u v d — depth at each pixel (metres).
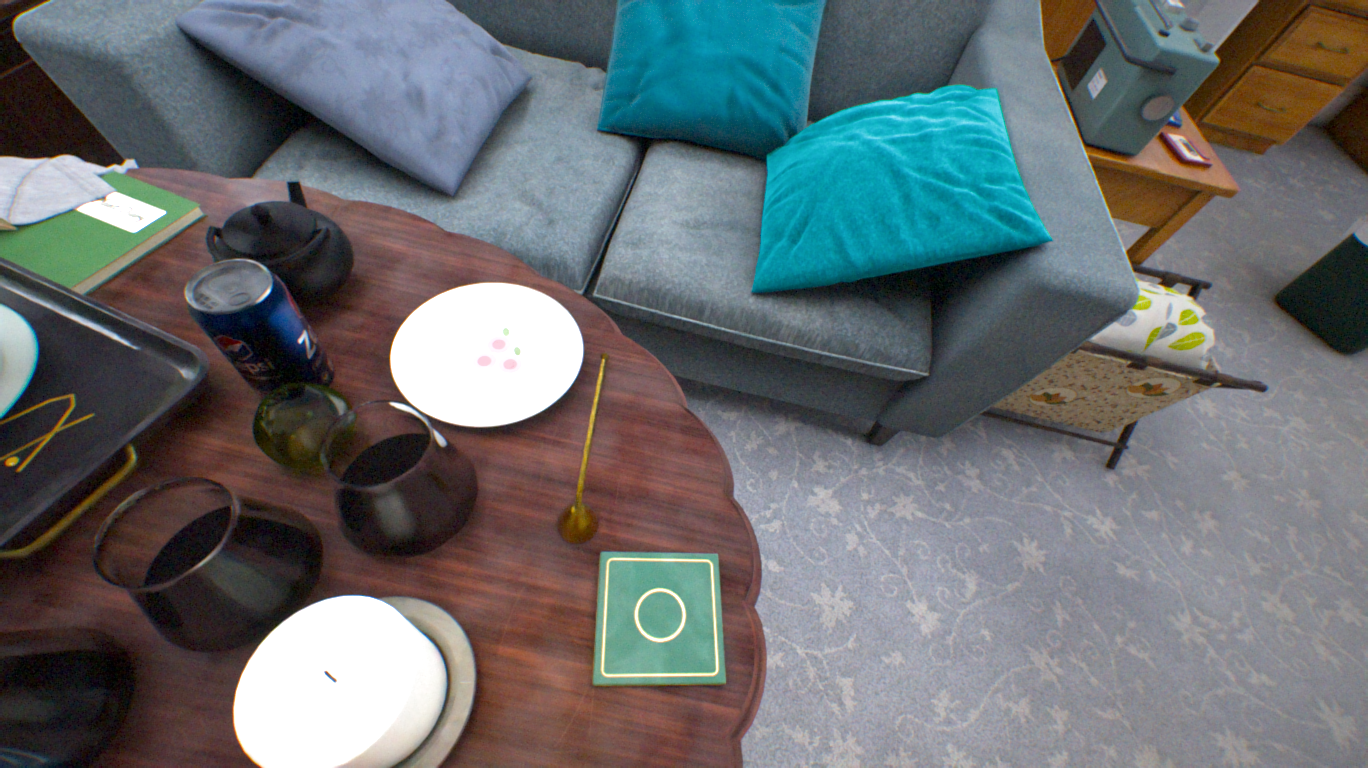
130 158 0.850
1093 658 1.101
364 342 0.525
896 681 1.022
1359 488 1.466
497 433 0.492
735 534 0.472
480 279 0.591
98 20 0.715
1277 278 1.982
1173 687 1.092
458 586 0.416
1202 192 1.101
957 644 1.077
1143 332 1.109
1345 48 2.151
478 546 0.435
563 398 0.523
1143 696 1.073
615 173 1.035
